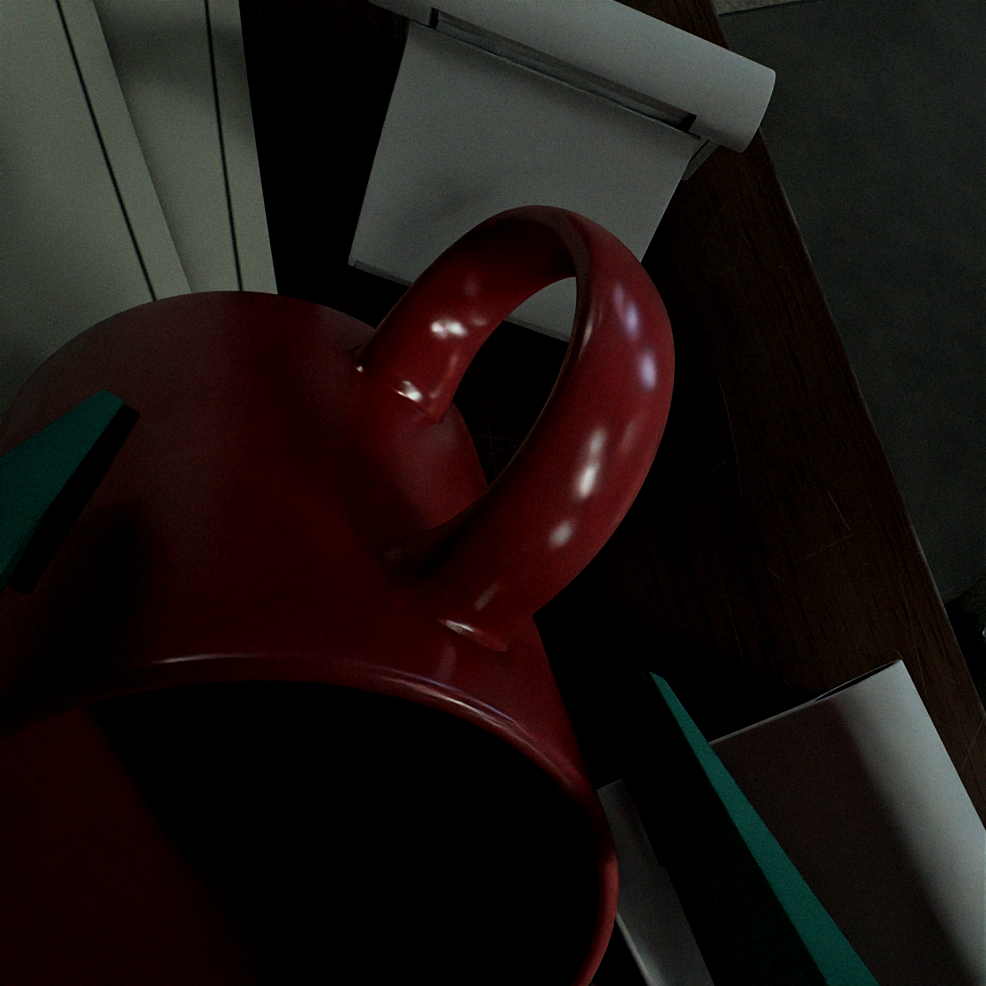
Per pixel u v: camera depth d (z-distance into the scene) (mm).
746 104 243
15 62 245
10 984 120
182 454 123
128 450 123
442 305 168
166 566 104
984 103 808
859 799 209
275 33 286
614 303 127
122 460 121
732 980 102
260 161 273
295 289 267
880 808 206
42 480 84
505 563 116
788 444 316
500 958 144
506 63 238
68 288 236
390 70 298
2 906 127
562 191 263
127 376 140
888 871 208
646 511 290
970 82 809
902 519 324
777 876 108
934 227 735
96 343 153
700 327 316
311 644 100
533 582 118
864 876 212
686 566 290
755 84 244
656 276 315
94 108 251
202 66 269
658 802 123
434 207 264
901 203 728
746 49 710
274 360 150
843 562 311
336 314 174
